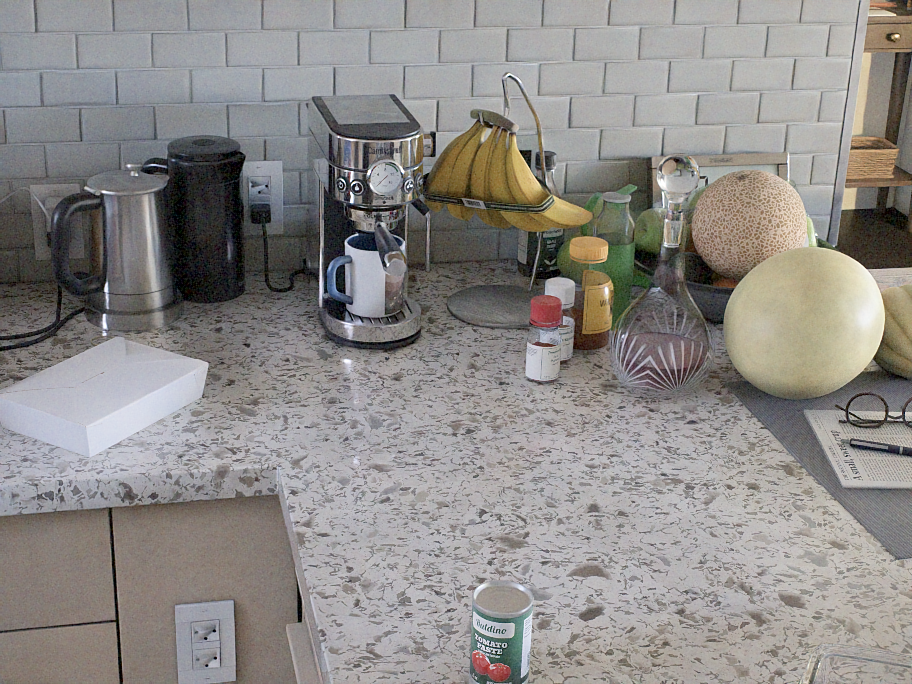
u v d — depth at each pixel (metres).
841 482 1.709
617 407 1.887
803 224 2.086
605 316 2.033
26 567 1.728
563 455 1.760
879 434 1.826
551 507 1.644
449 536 1.579
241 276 2.186
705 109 2.350
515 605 1.315
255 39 2.153
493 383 1.942
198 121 2.180
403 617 1.436
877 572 1.540
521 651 1.319
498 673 1.320
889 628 1.445
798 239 2.079
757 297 1.857
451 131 2.272
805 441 1.812
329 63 2.190
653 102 2.326
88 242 2.214
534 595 1.479
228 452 1.740
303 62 2.181
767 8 2.308
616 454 1.767
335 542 1.560
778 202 2.059
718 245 2.077
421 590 1.481
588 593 1.486
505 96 2.054
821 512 1.653
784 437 1.820
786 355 1.834
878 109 5.605
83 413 1.713
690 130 2.358
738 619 1.451
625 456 1.763
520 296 2.200
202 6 2.119
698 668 1.374
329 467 1.713
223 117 2.186
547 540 1.578
